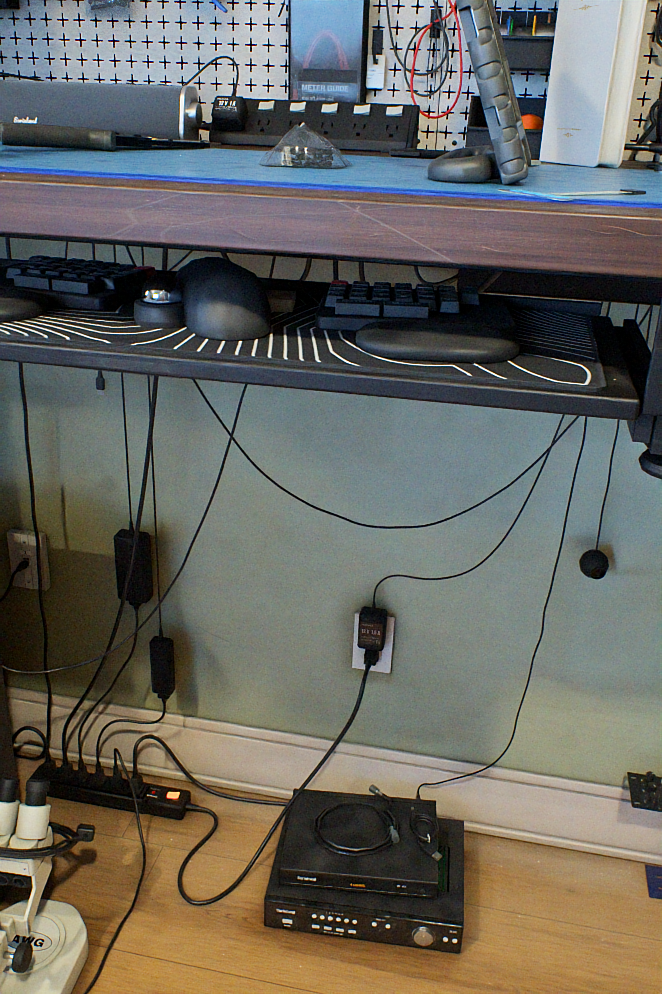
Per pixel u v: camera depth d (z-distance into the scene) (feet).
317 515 5.061
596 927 4.990
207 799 5.790
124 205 2.062
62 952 4.555
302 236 2.007
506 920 5.012
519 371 2.101
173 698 5.787
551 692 5.197
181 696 5.767
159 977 4.614
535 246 1.915
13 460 5.332
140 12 4.154
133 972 4.635
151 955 4.730
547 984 4.655
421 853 4.987
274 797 5.828
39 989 4.364
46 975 4.434
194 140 3.767
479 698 5.313
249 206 2.005
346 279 4.511
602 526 4.742
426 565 5.043
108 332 2.303
